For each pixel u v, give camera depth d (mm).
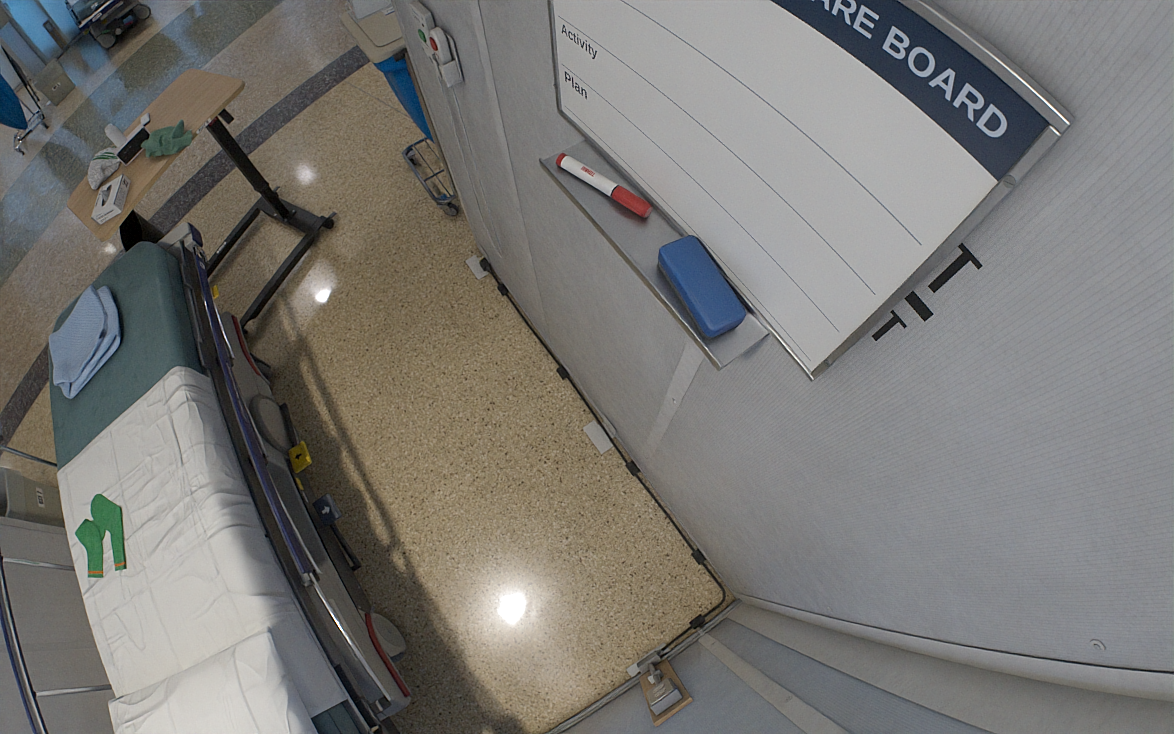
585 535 1674
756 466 783
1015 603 354
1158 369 167
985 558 374
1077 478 247
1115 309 181
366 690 1157
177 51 3016
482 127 1003
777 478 734
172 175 2388
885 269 317
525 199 1047
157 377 1102
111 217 1149
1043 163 182
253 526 1055
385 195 2220
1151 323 163
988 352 281
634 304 852
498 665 1511
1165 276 146
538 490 1731
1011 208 214
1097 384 209
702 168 439
